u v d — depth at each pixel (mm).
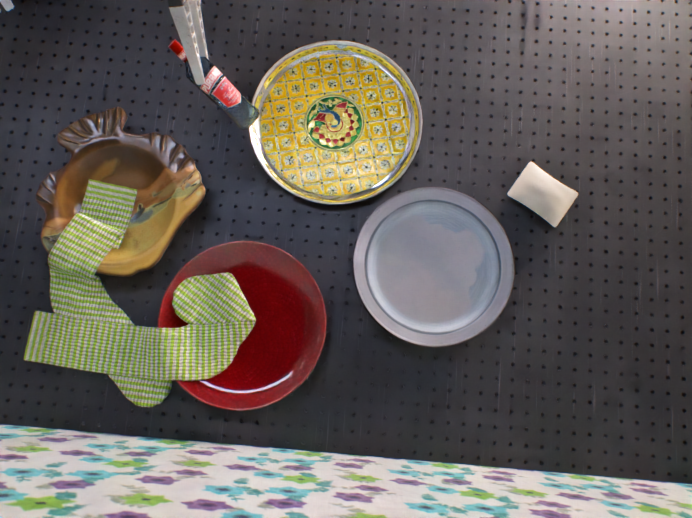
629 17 1086
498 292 969
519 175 1033
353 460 893
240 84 1062
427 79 1064
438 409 963
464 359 989
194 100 1056
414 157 1038
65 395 965
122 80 1062
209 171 1033
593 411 963
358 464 859
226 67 1067
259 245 981
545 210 1000
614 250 1010
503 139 1044
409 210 1005
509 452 951
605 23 1084
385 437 955
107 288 996
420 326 971
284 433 956
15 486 557
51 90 1059
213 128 1047
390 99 1056
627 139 1045
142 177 1008
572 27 1083
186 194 979
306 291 978
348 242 1011
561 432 957
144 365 958
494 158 1038
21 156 1037
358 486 697
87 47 1073
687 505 756
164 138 993
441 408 963
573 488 811
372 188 1028
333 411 962
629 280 1001
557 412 962
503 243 982
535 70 1068
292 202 1023
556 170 1035
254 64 1068
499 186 1029
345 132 1045
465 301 982
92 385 968
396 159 1036
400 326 959
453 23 1091
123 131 997
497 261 984
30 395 965
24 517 462
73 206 990
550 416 961
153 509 518
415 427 958
